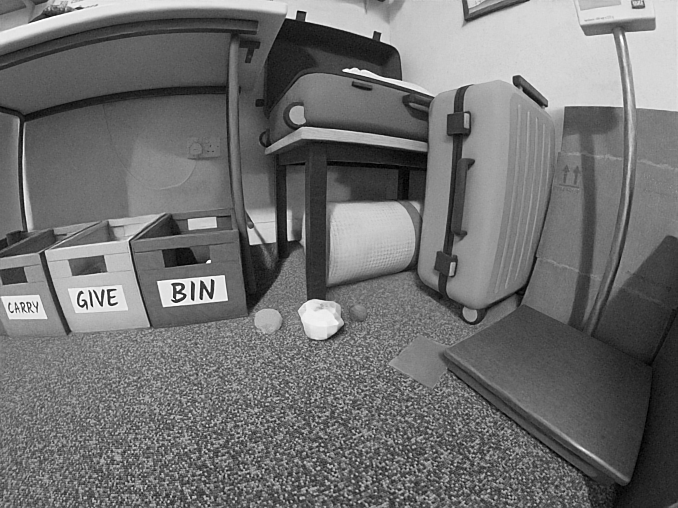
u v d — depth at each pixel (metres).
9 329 0.235
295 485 0.197
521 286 0.571
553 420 0.197
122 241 0.388
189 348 0.411
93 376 0.272
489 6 0.575
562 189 0.491
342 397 0.338
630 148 0.245
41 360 0.240
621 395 0.183
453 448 0.239
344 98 0.485
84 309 0.363
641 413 0.137
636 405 0.153
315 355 0.433
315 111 0.474
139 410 0.248
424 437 0.262
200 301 0.484
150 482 0.152
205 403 0.296
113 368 0.308
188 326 0.479
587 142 0.421
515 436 0.234
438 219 0.548
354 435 0.272
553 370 0.281
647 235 0.287
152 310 0.437
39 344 0.273
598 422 0.164
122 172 0.773
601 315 0.331
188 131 0.865
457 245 0.505
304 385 0.359
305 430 0.277
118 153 0.743
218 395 0.316
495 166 0.403
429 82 0.968
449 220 0.517
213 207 1.001
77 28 0.208
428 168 0.561
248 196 1.061
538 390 0.252
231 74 0.452
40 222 0.600
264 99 0.880
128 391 0.273
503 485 0.169
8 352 0.201
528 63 0.556
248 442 0.247
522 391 0.258
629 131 0.238
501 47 0.620
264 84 0.877
